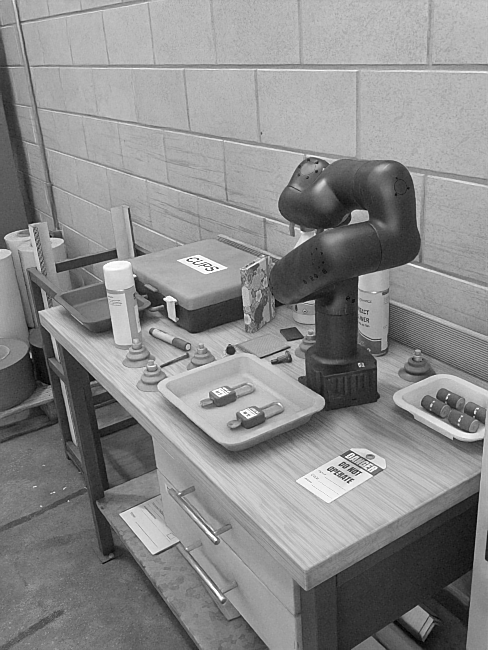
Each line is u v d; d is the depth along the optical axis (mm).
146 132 2458
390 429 1185
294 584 990
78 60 2830
